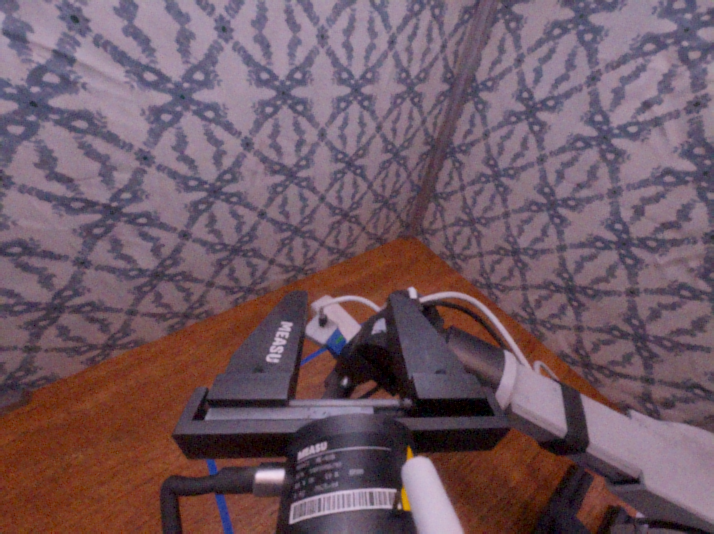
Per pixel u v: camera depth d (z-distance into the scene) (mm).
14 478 420
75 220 375
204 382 557
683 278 455
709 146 383
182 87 350
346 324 607
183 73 342
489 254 764
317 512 76
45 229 361
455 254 872
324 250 768
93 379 535
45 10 252
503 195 666
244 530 411
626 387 592
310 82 443
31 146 304
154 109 348
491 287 800
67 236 381
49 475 428
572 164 527
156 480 440
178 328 628
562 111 509
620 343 571
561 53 479
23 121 289
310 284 780
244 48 362
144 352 585
